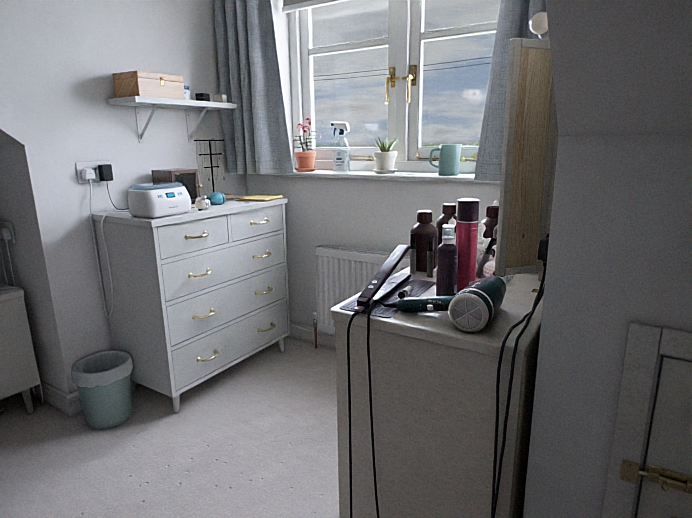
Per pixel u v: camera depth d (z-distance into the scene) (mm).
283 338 2790
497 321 987
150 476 1650
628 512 846
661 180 724
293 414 2012
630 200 752
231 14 2309
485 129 1795
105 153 2025
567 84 689
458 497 1004
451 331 939
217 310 2123
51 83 1813
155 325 1922
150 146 2202
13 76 1704
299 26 2526
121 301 2022
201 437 1864
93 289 2053
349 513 1194
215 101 2318
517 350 857
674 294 747
